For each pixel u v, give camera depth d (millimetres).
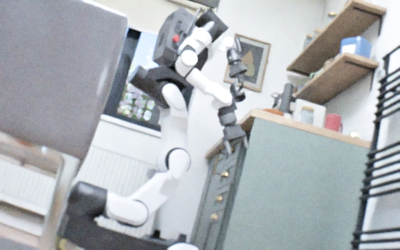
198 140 4112
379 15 3222
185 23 3099
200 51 2953
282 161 2715
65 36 1571
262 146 2731
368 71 3135
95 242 2460
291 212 2621
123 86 4380
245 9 4580
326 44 3762
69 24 1588
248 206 2606
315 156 2748
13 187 3682
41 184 3728
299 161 2727
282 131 2775
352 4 3205
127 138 4042
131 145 4026
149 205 2763
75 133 1483
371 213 2532
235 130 2771
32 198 3680
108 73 1563
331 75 3324
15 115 1461
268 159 2710
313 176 2706
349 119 3240
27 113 1470
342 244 2589
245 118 2890
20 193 3673
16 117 1460
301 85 4011
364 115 3026
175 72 3038
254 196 2629
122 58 4459
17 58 1515
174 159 2842
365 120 2988
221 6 4560
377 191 2555
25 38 1541
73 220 2491
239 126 2788
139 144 4037
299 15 4630
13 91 1482
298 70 4296
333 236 2600
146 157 3906
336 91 3537
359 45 3090
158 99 2973
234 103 2844
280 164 2708
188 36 3056
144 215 2692
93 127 1503
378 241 2132
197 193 3958
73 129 1486
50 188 3727
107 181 3800
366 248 2443
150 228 3716
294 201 2645
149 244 2530
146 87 2958
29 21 1562
